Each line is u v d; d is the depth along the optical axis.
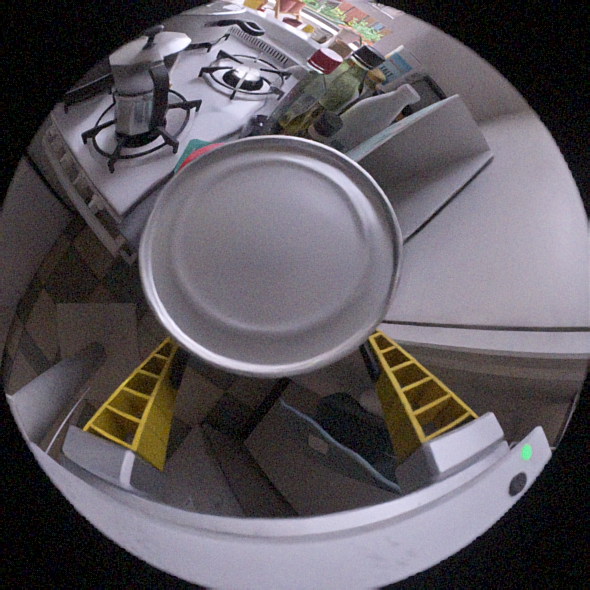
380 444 0.163
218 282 0.058
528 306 0.074
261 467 0.915
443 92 0.279
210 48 0.263
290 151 0.070
